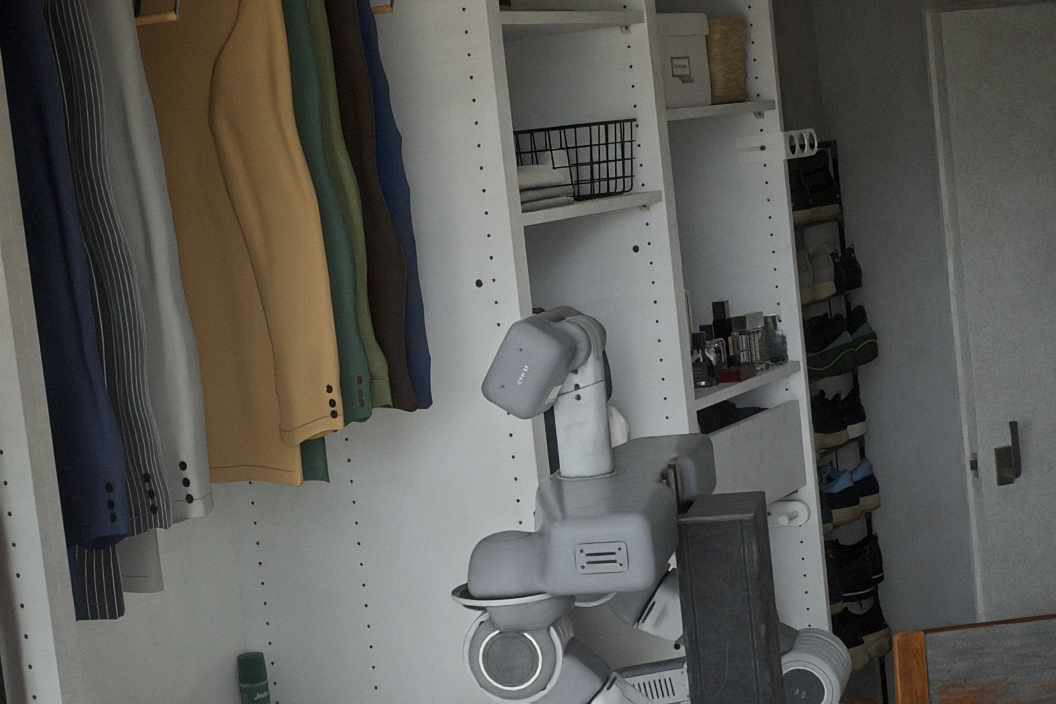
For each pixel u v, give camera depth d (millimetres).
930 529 5160
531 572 2113
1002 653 3497
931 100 4321
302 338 2621
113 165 2350
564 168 3355
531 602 2106
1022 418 4387
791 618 3921
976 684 3513
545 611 2110
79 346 2230
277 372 2654
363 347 2669
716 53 3660
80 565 2369
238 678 3270
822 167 4689
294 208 2605
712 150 3867
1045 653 3503
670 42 3484
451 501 3060
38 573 2118
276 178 2611
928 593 5187
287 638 3248
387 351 2763
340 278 2653
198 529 3202
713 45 3657
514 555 2120
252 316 2673
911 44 5012
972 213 4318
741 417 3706
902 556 5207
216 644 3227
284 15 2632
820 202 4684
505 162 2941
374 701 3181
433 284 3023
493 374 2279
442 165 2987
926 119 5019
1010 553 4396
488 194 2956
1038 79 4354
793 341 3840
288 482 2676
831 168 5157
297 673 3248
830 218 4689
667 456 2417
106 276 2286
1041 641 3496
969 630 3480
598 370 2322
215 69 2636
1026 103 4347
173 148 2700
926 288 5079
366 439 3120
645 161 3382
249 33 2598
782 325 3846
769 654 2283
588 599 2537
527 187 3082
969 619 5143
